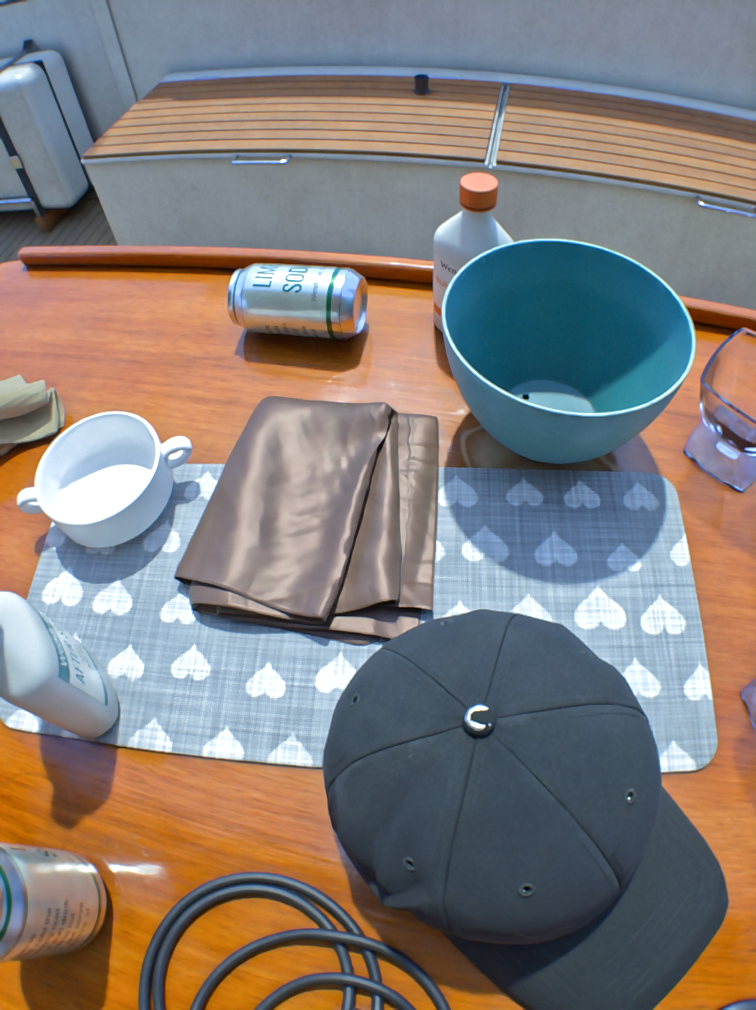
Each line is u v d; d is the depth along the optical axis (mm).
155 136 1492
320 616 419
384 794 281
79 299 660
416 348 582
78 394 579
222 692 419
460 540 471
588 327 515
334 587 431
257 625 444
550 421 391
